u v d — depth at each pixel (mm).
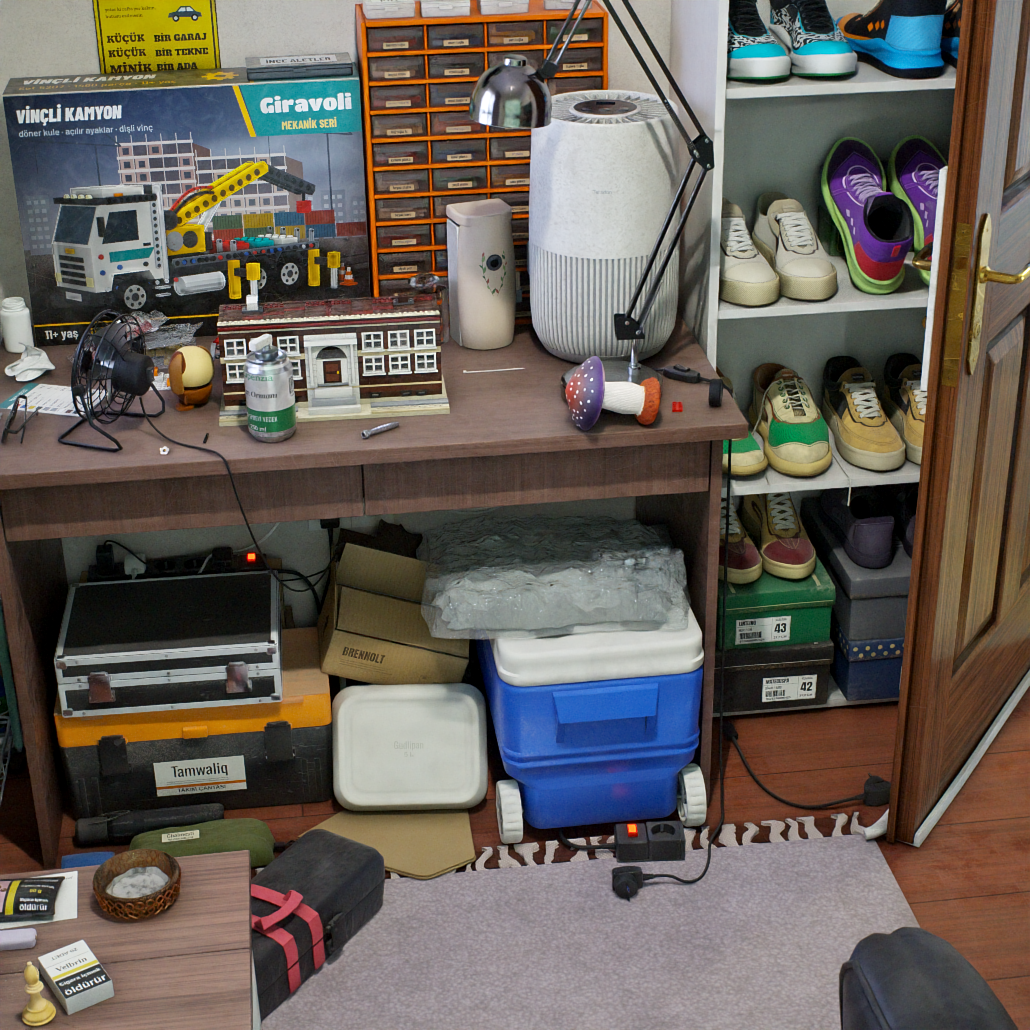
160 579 3192
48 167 2978
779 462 3194
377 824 3084
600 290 2898
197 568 3297
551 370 2977
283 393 2701
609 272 2880
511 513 3517
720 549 3295
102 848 3054
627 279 2890
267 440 2730
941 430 2695
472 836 3069
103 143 2972
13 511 2722
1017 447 3034
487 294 3010
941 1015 1132
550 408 2836
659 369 2951
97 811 3103
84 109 2944
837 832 3052
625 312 2916
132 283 3082
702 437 2773
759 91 2860
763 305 3033
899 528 3400
